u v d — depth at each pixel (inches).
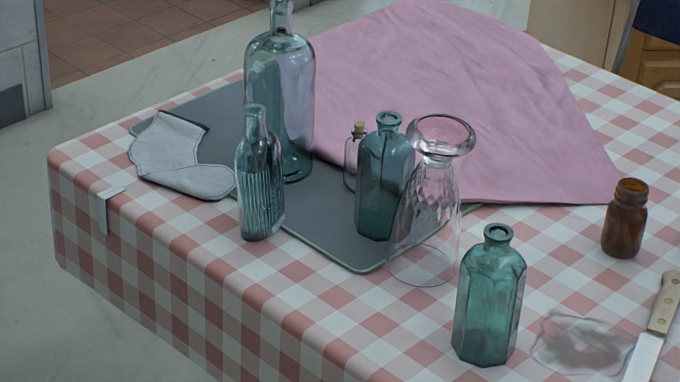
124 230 58.76
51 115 122.47
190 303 56.86
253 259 55.20
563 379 49.24
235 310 54.22
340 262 54.98
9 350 92.88
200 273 55.21
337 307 52.55
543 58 72.73
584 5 111.58
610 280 54.87
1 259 102.35
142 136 63.28
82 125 121.06
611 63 104.76
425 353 50.26
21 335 94.38
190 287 56.32
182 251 55.78
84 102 124.89
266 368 54.09
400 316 52.20
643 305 53.44
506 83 69.78
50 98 123.00
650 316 52.15
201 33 139.00
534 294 53.81
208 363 57.72
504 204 59.68
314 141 61.99
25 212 108.19
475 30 75.55
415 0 78.60
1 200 109.62
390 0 148.34
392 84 69.29
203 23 141.18
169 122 63.93
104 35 137.72
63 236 63.60
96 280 62.73
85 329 95.26
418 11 77.16
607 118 67.15
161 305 58.92
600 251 56.70
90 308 97.42
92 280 63.06
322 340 50.73
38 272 101.06
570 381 49.16
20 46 117.75
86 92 126.64
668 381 49.37
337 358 50.08
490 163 62.32
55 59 132.49
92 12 142.57
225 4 145.69
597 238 57.56
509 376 49.28
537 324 52.09
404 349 50.42
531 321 52.24
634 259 56.27
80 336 94.54
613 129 66.17
